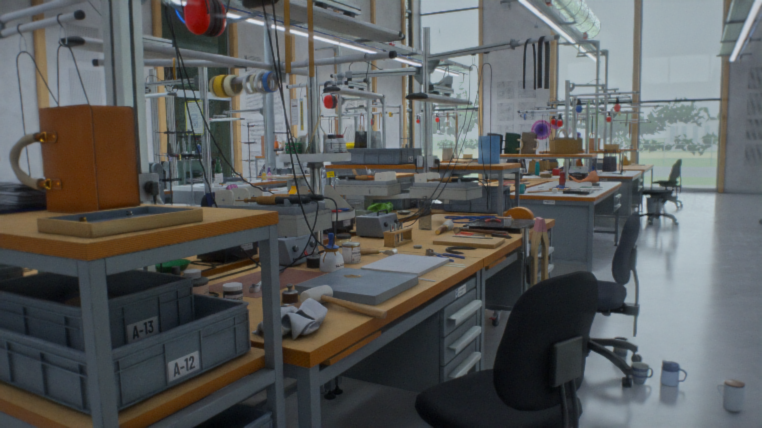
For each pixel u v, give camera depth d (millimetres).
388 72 3873
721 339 3511
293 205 1898
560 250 5203
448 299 2099
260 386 1252
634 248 2905
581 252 5113
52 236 947
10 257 991
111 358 920
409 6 16692
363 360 2254
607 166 9167
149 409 1033
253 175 11060
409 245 2712
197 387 1132
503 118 16063
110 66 1669
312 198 1940
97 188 1234
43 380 1061
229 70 10362
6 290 1317
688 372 3020
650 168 11438
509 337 1433
